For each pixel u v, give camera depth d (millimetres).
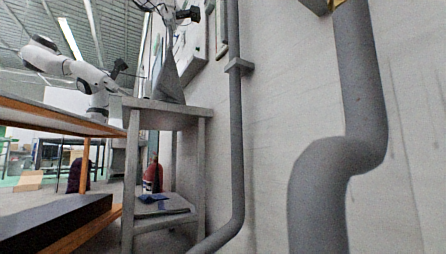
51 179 3514
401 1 254
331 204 106
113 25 6849
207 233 758
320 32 360
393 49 258
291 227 119
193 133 994
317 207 108
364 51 193
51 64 862
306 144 372
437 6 223
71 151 5845
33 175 2573
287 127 419
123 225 551
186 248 866
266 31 506
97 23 6434
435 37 223
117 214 1016
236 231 443
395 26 258
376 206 264
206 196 790
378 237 260
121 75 11120
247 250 518
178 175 1206
